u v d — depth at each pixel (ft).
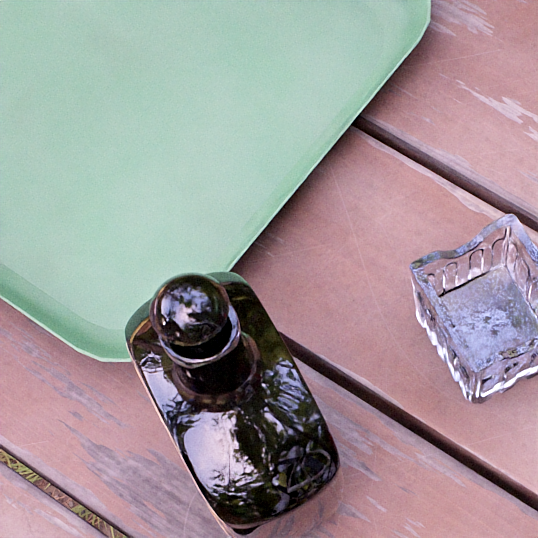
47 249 2.345
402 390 2.225
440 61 2.441
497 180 2.350
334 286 2.297
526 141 2.374
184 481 2.191
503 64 2.431
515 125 2.386
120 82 2.456
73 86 2.458
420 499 2.158
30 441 2.230
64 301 2.308
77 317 2.294
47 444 2.226
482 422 2.198
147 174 2.386
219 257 2.319
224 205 2.356
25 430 2.237
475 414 2.203
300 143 2.390
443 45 2.452
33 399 2.256
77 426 2.234
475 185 2.363
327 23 2.475
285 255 2.323
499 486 2.252
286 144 2.391
